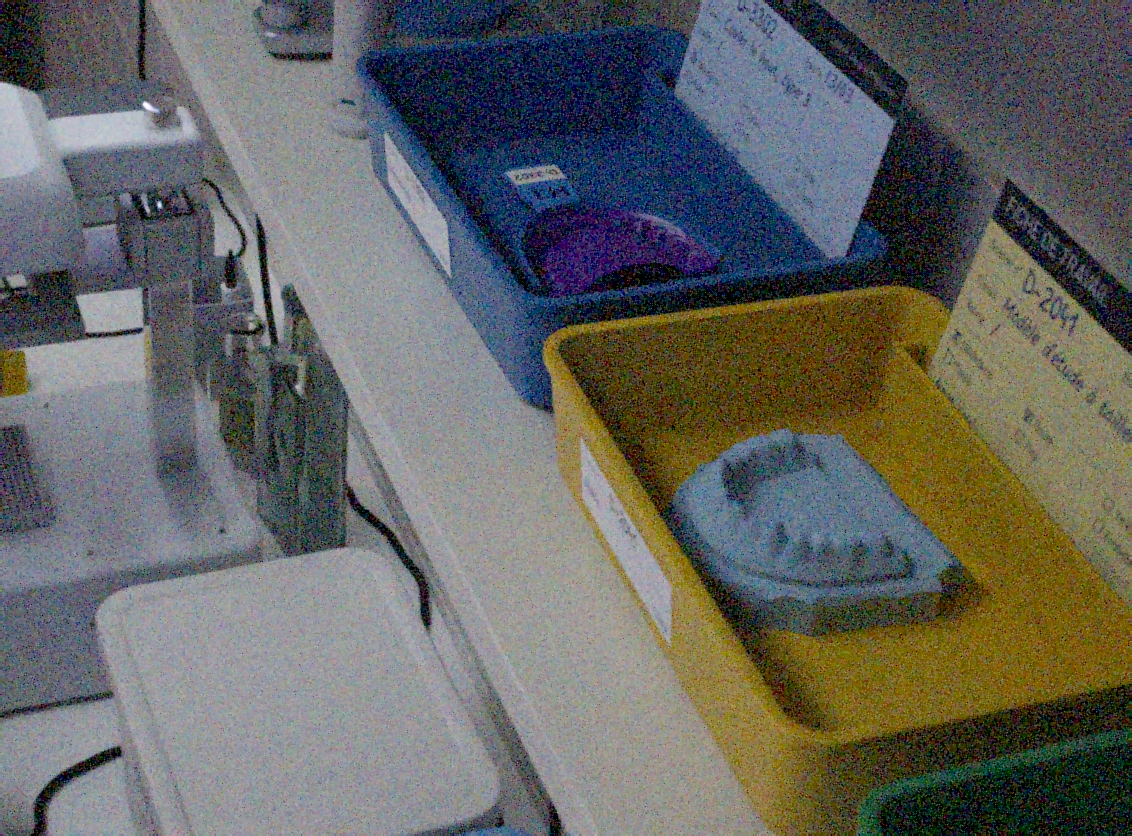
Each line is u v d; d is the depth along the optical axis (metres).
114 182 1.305
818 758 0.525
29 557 1.375
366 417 0.725
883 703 0.602
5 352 1.713
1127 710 0.559
